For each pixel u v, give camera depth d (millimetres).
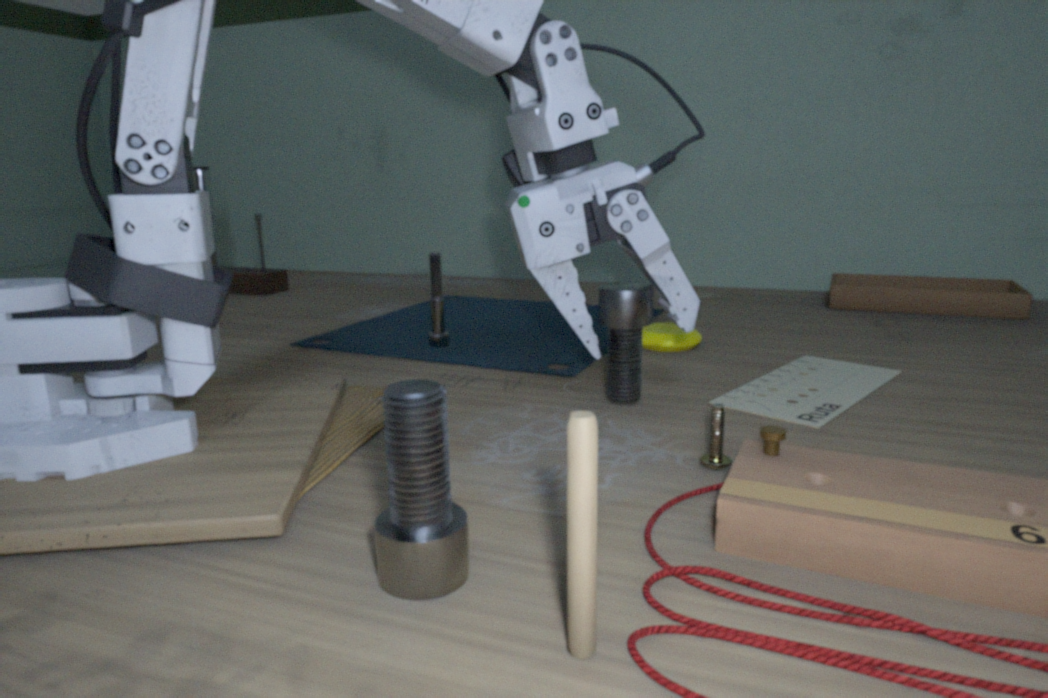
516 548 254
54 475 295
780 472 265
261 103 964
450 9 316
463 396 425
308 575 239
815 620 211
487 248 894
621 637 205
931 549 219
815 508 236
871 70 703
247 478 289
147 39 281
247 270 817
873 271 744
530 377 462
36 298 305
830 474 262
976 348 513
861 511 233
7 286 306
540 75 335
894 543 224
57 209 1015
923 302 629
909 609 215
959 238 710
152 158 311
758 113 749
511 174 420
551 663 195
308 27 913
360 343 552
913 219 720
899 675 184
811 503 239
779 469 267
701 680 187
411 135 896
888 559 225
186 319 308
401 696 183
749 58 740
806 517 233
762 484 254
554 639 205
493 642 204
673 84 772
